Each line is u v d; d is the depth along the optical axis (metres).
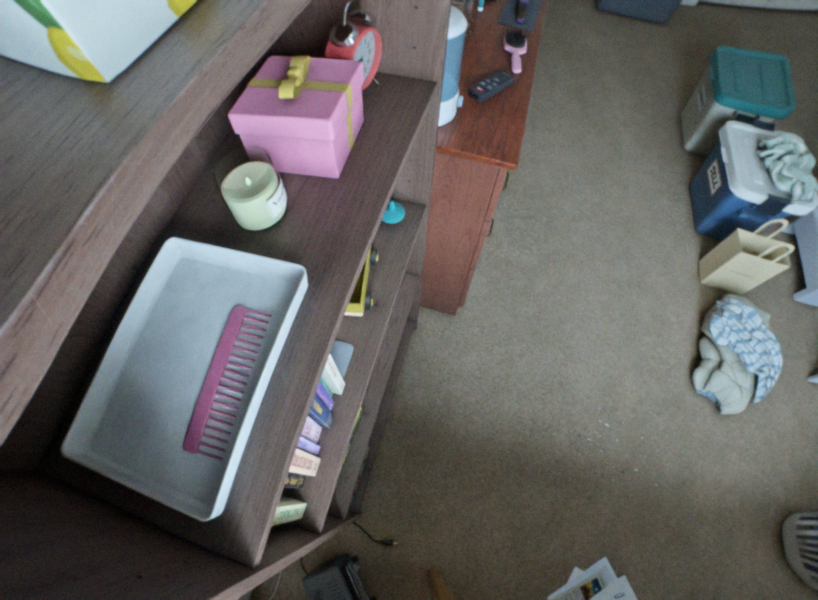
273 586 1.252
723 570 1.290
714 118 1.847
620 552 1.318
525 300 1.671
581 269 1.739
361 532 1.334
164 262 0.429
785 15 2.731
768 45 2.589
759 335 1.415
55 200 0.099
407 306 1.166
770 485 1.408
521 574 1.293
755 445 1.467
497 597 1.263
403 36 0.518
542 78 2.282
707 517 1.361
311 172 0.492
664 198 1.940
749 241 1.563
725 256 1.580
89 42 0.108
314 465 0.655
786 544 1.308
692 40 2.594
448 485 1.401
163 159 0.121
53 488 0.324
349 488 0.984
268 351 0.406
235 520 0.350
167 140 0.119
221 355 0.399
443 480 1.407
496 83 0.901
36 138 0.108
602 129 2.119
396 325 1.144
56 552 0.214
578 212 1.861
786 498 1.390
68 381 0.371
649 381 1.559
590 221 1.844
